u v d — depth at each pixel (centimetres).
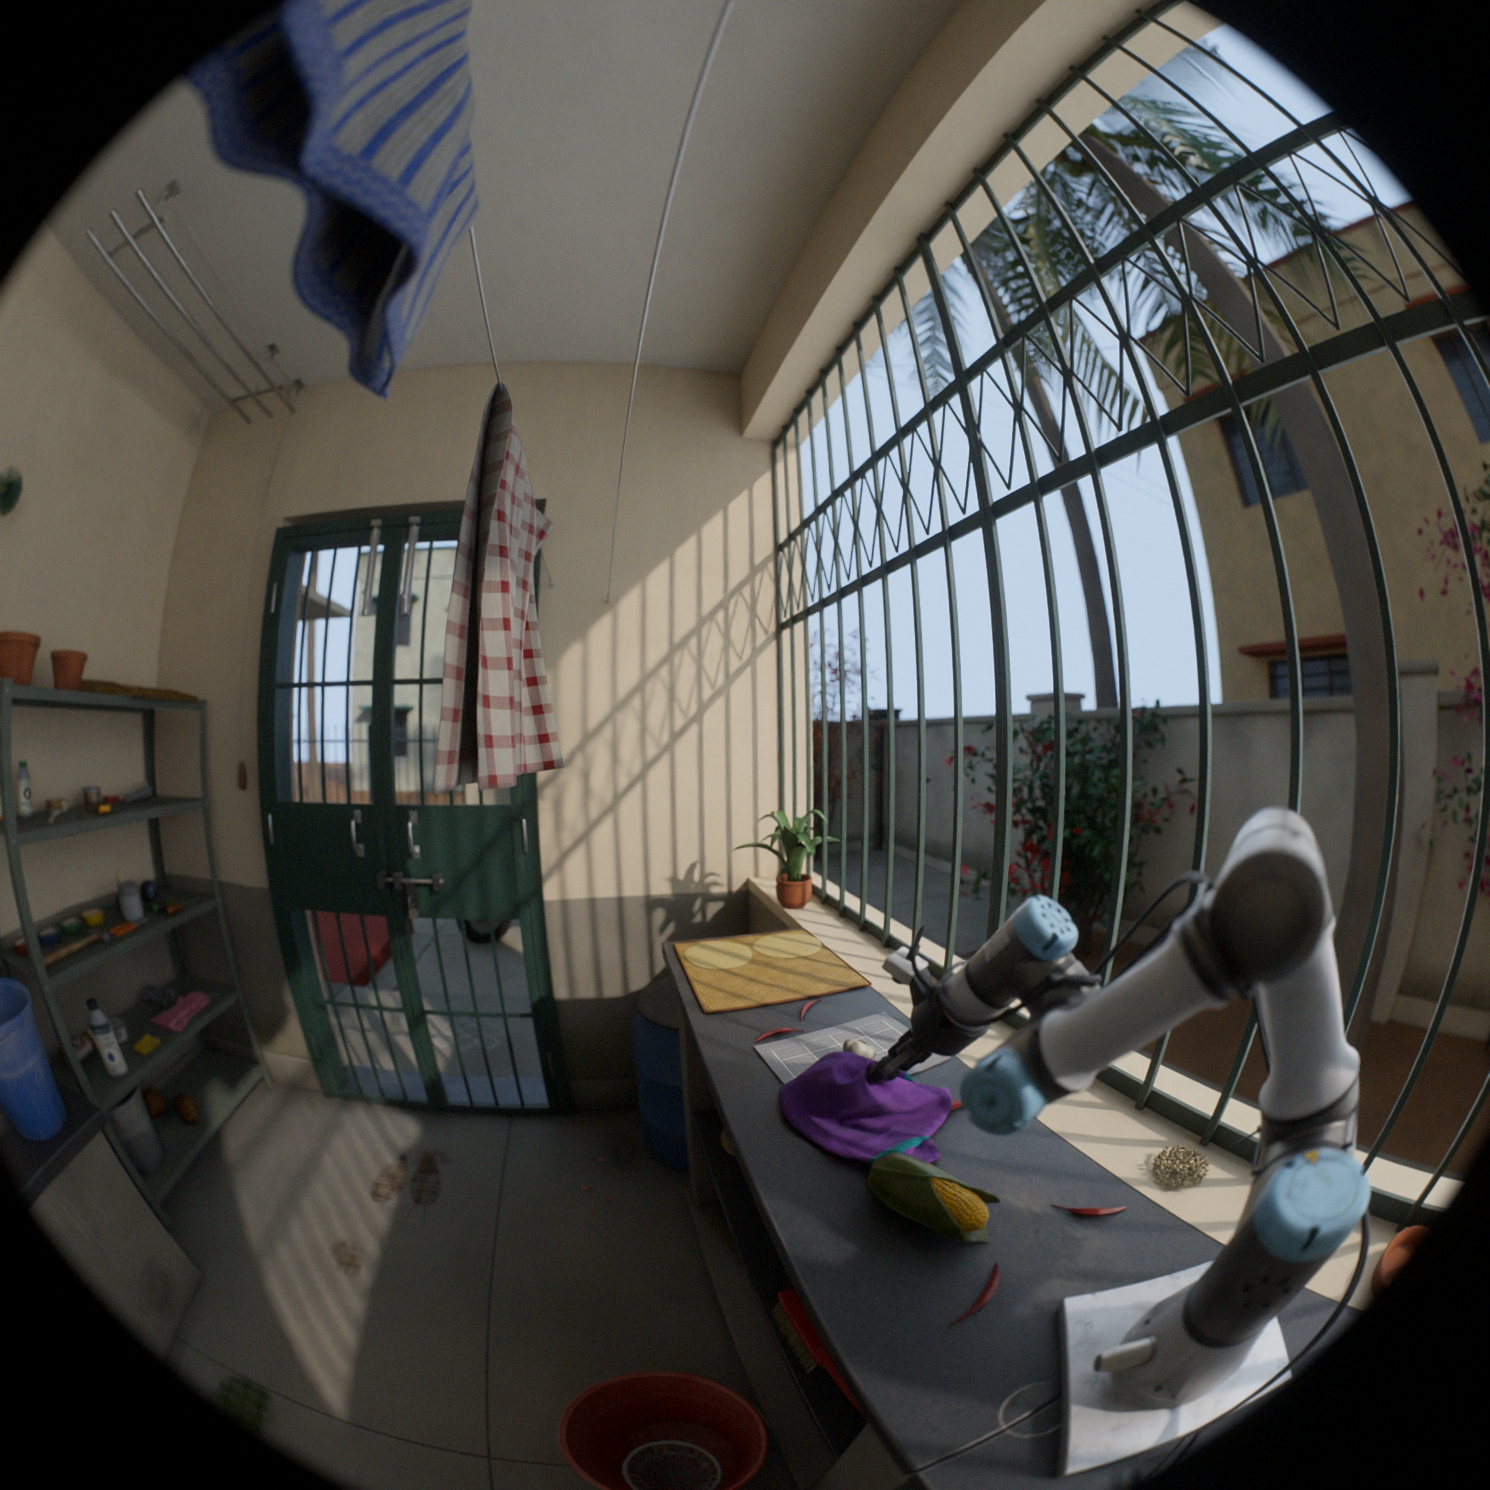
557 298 125.4
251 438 126.7
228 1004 110.3
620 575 165.1
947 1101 51.8
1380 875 19.7
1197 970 18.9
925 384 87.7
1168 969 21.0
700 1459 21.9
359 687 1273.2
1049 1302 19.7
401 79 7.7
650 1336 63.4
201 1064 100.5
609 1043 161.2
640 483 166.8
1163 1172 29.2
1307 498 298.4
